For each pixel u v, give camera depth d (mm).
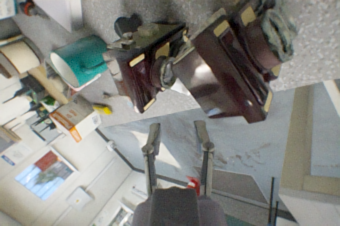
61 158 3771
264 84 104
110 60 164
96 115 655
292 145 338
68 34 401
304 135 338
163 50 174
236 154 1771
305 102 409
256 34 97
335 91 741
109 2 264
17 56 543
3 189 3179
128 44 161
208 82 110
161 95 345
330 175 1275
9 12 462
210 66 94
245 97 94
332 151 1143
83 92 608
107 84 455
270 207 1507
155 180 121
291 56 101
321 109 1012
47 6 319
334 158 1167
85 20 329
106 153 4519
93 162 4274
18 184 3318
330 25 141
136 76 154
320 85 935
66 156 3915
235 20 105
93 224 3921
